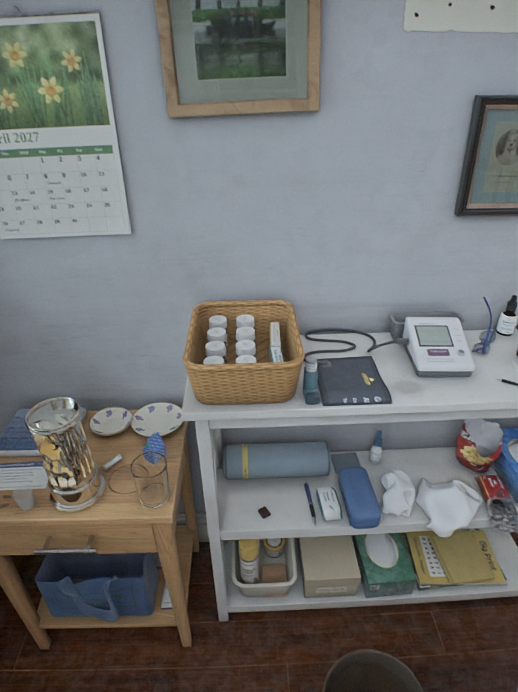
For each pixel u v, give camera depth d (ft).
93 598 3.866
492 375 3.281
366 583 4.331
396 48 2.843
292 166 3.204
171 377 4.103
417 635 4.288
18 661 4.121
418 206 3.377
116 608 4.040
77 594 3.851
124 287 3.639
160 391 4.179
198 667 4.088
